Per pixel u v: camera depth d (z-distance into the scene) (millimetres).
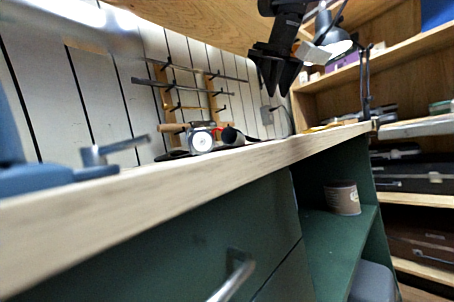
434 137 1156
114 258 136
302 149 316
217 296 149
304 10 386
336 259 575
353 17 1173
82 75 496
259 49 446
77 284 123
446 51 1091
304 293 324
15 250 88
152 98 618
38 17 53
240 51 896
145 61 559
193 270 179
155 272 155
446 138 1130
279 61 386
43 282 114
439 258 988
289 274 299
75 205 101
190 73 741
